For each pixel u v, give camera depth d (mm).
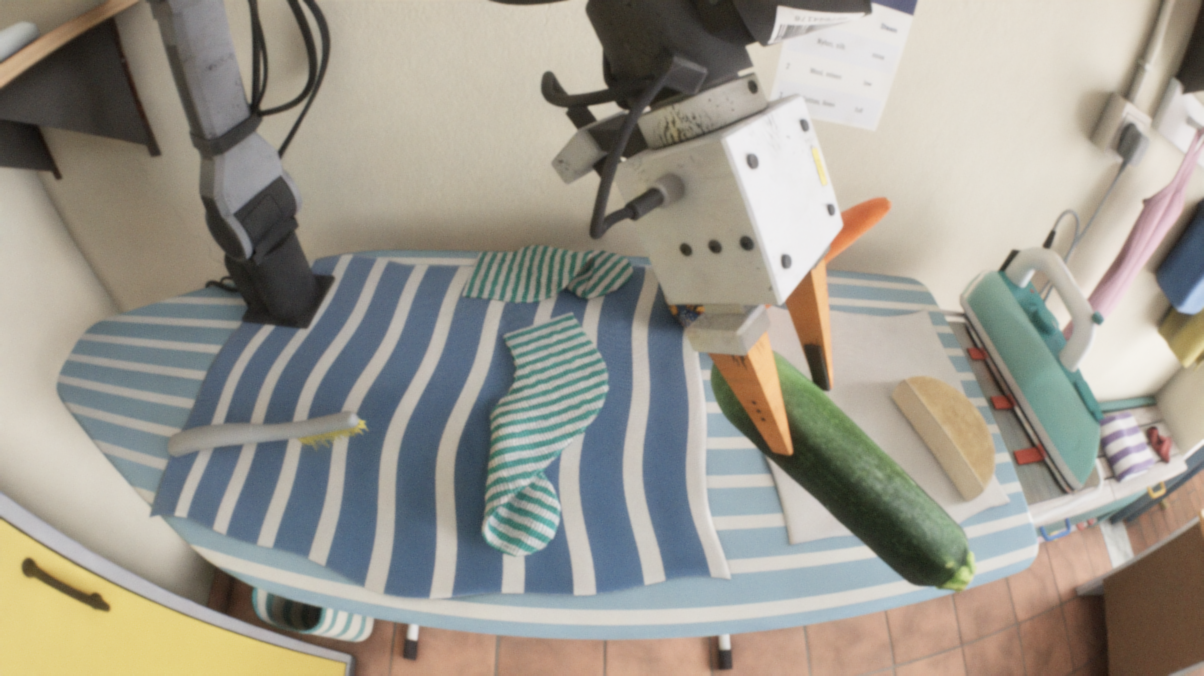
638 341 475
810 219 195
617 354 463
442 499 358
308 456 369
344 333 462
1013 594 1002
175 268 601
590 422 411
